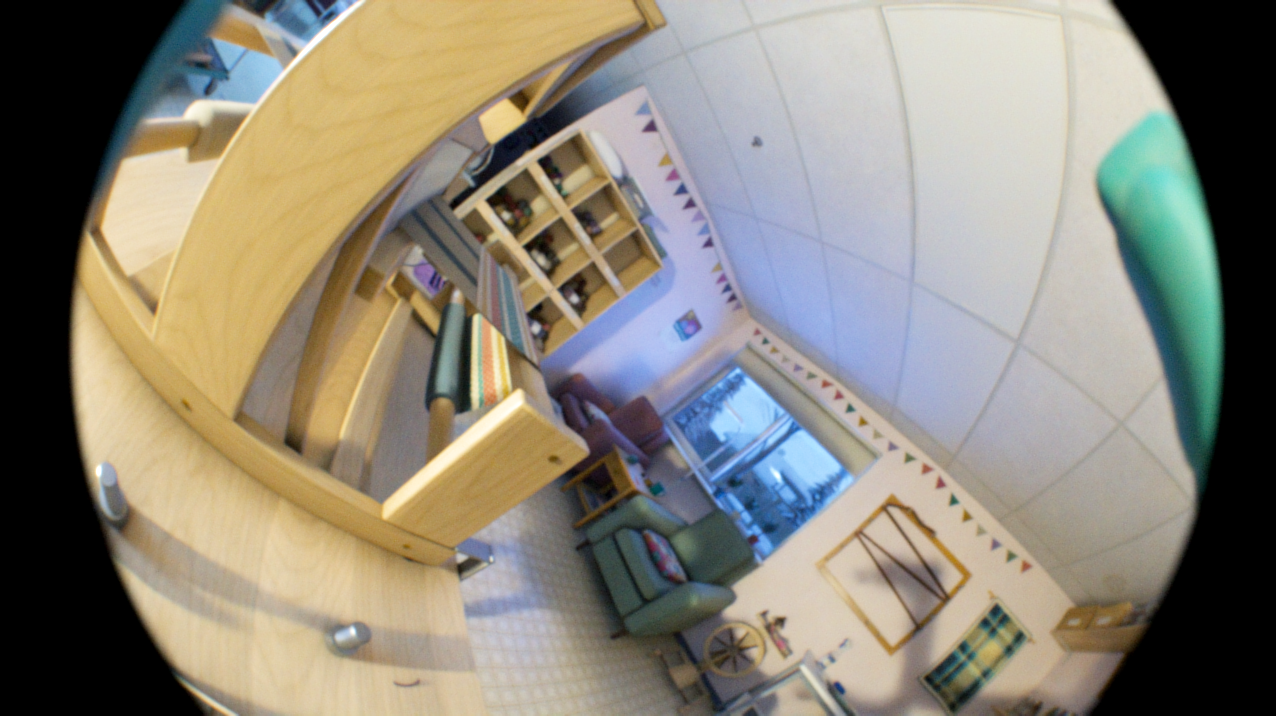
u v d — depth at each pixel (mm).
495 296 456
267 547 140
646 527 1974
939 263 1084
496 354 519
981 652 811
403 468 402
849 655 1341
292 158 107
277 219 117
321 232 138
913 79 661
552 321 2764
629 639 1551
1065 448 688
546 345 2609
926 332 1393
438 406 370
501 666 800
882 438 2220
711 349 3710
